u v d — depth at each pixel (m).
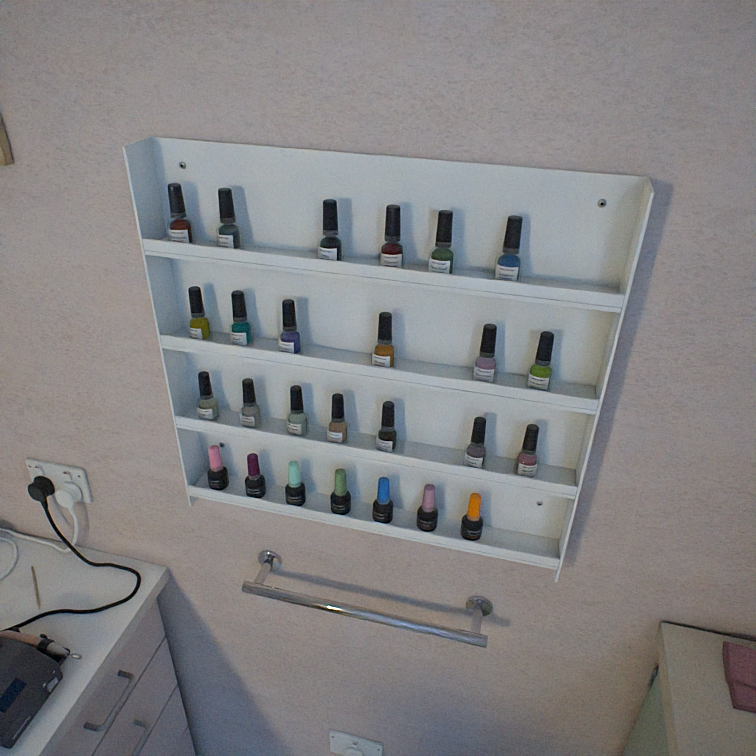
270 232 0.787
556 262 0.718
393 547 1.027
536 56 0.624
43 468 1.131
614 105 0.629
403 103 0.676
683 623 0.957
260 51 0.685
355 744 1.338
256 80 0.702
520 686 1.129
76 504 1.175
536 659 1.081
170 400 0.900
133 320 0.919
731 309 0.702
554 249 0.711
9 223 0.884
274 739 1.442
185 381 0.929
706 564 0.890
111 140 0.782
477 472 0.831
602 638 1.016
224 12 0.674
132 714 1.203
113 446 1.068
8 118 0.801
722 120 0.613
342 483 0.931
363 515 0.958
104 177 0.810
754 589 0.892
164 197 0.798
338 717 1.329
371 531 0.936
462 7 0.618
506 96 0.648
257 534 1.093
